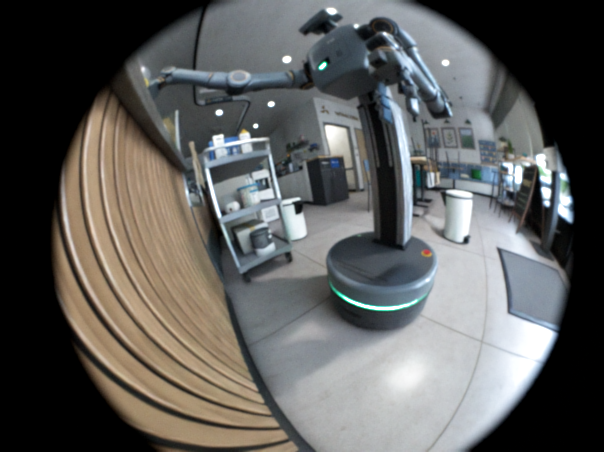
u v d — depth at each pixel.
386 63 0.104
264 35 0.489
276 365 0.446
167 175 0.315
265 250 1.032
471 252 0.731
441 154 3.149
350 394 0.302
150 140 0.163
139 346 0.051
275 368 0.433
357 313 0.506
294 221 1.530
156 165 0.221
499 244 0.632
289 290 0.884
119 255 0.075
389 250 0.608
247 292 0.918
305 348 0.512
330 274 0.575
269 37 0.551
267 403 0.248
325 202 3.081
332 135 4.173
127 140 0.070
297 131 3.690
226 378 0.185
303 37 0.650
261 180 2.509
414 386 0.251
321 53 0.235
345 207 2.669
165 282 0.181
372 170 0.566
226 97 1.319
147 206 0.172
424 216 1.590
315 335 0.567
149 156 0.172
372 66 0.122
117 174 0.066
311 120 3.090
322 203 3.173
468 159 2.421
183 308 0.208
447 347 0.317
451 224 0.904
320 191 3.065
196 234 0.620
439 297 0.549
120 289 0.060
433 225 1.302
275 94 2.218
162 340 0.096
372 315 0.468
